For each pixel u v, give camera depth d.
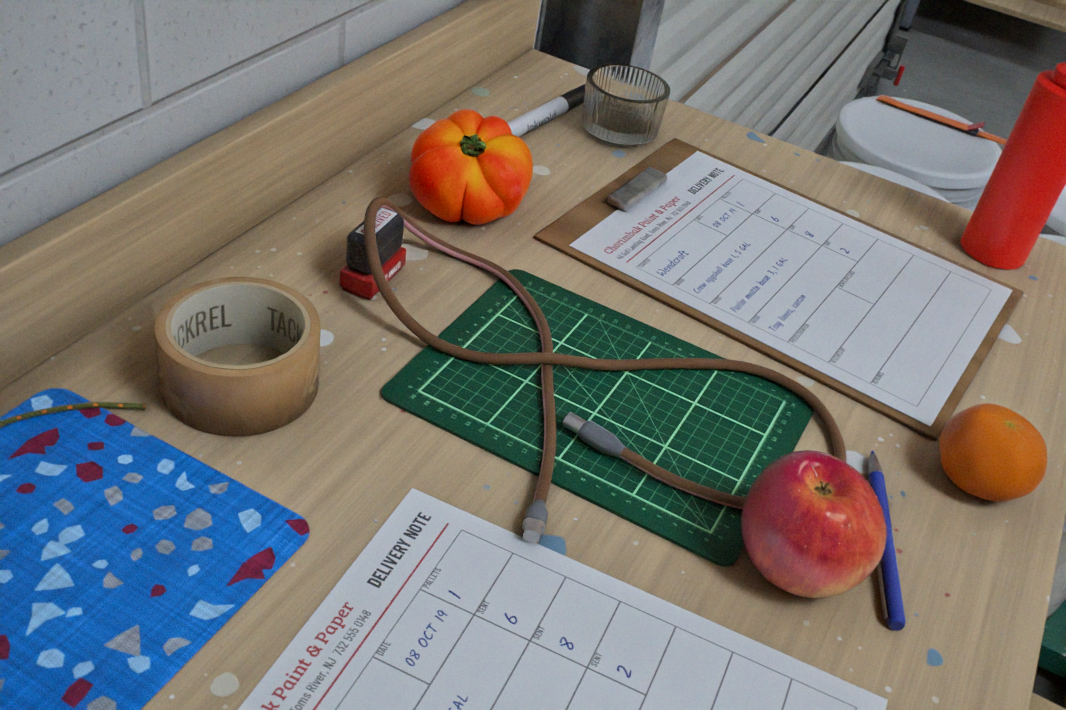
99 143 0.661
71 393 0.646
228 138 0.745
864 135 2.032
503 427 0.677
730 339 0.788
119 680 0.509
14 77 0.585
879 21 3.000
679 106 1.069
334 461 0.638
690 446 0.690
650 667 0.559
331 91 0.822
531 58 1.103
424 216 0.851
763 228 0.907
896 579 0.620
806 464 0.594
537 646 0.559
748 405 0.729
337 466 0.635
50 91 0.611
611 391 0.719
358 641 0.545
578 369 0.732
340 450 0.645
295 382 0.639
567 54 1.229
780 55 2.044
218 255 0.773
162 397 0.652
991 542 0.668
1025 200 0.879
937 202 0.997
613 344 0.758
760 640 0.584
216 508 0.596
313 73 0.831
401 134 0.945
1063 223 1.880
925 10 4.042
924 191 1.892
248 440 0.640
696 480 0.667
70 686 0.503
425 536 0.603
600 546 0.618
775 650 0.579
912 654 0.592
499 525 0.619
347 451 0.645
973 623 0.616
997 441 0.667
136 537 0.573
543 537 0.617
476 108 1.002
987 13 4.120
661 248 0.860
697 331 0.789
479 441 0.665
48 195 0.641
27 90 0.596
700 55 1.577
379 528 0.604
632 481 0.658
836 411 0.743
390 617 0.559
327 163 0.859
